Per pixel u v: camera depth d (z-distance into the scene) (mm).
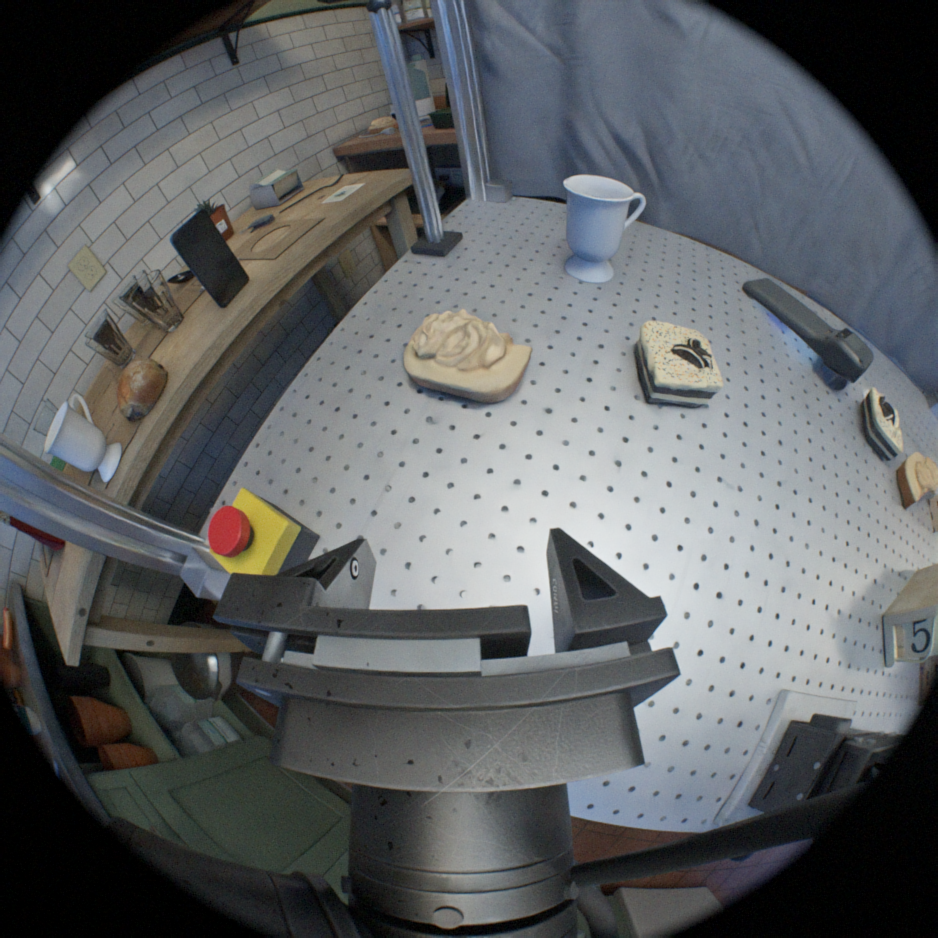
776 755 127
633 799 158
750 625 202
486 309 377
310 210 549
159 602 890
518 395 321
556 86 295
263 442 342
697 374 261
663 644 214
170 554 244
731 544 235
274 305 503
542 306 370
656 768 168
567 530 264
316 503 302
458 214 497
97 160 204
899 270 156
